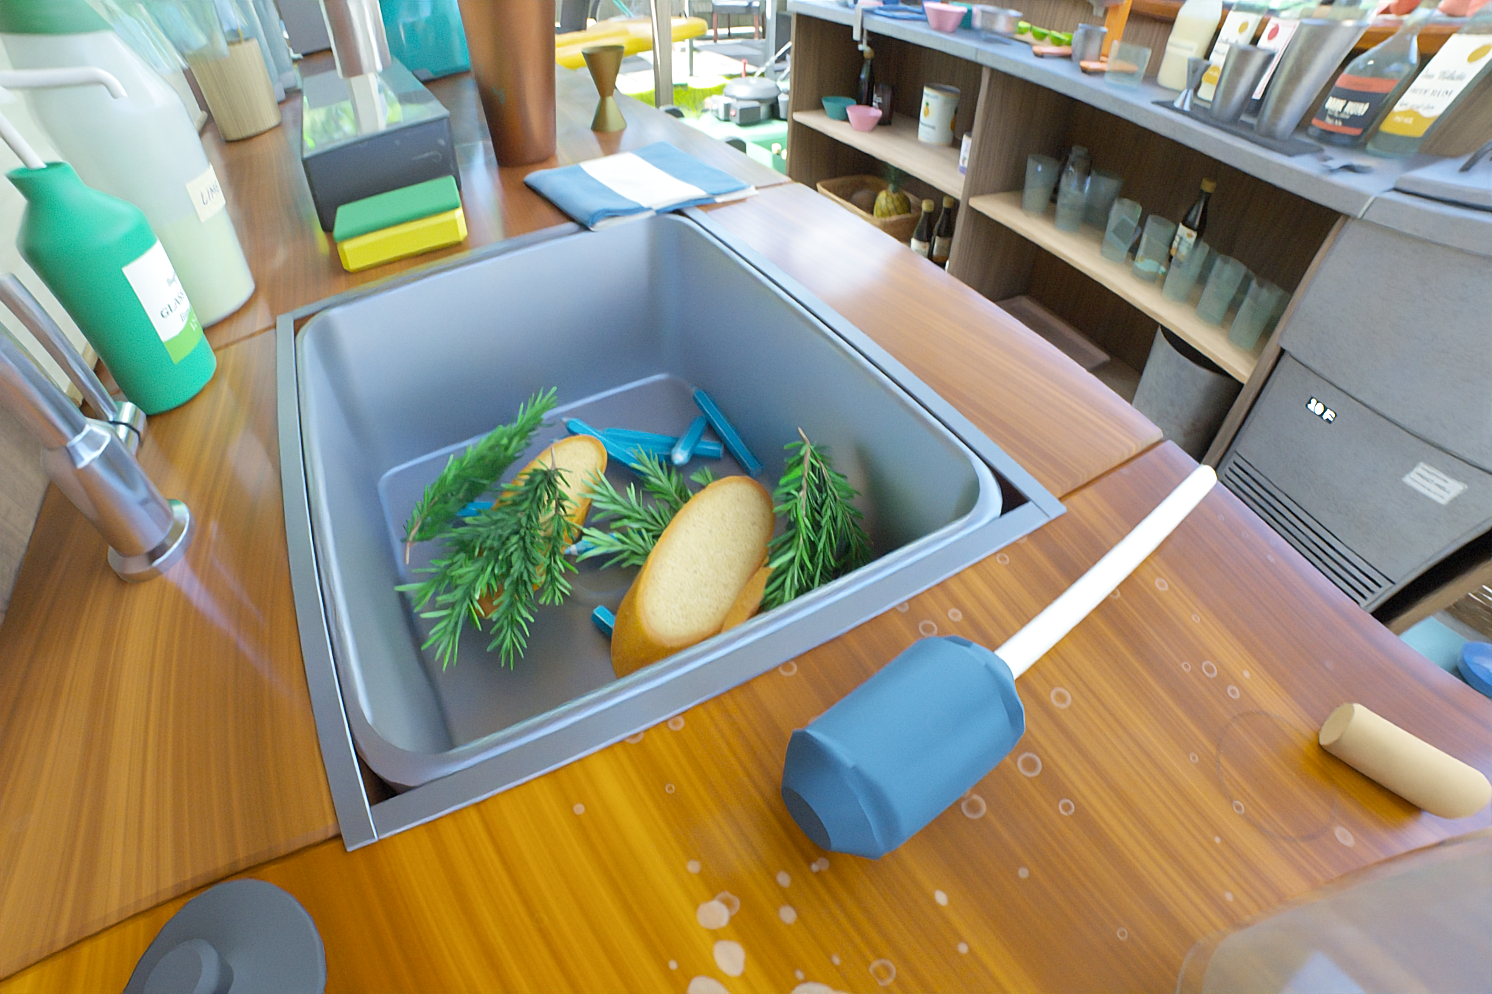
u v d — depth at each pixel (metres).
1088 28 1.228
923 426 0.351
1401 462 0.921
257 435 0.351
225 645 0.257
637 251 0.535
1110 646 0.259
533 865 0.205
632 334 0.588
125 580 0.278
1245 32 1.057
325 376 0.446
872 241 0.494
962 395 0.368
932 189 2.199
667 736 0.238
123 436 0.275
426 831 0.211
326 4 0.190
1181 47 1.151
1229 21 1.066
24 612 0.263
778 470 0.523
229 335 0.430
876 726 0.193
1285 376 1.065
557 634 0.450
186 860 0.193
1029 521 0.302
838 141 2.261
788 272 0.458
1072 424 0.353
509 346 0.536
